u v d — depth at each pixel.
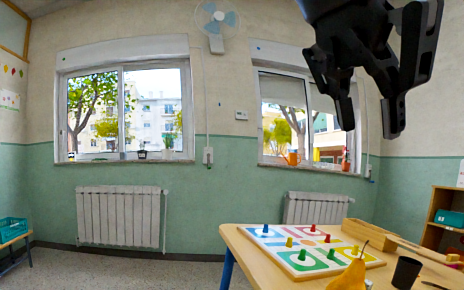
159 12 1.472
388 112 0.073
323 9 0.072
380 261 0.255
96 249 2.111
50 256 2.049
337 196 1.310
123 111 1.890
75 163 1.952
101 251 2.101
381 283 0.202
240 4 1.244
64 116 2.023
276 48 1.283
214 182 1.718
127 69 1.812
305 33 1.126
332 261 0.320
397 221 0.926
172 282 1.555
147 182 1.862
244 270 0.406
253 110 1.497
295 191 1.466
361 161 1.234
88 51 1.725
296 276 0.302
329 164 1.477
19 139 1.963
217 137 1.633
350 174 1.283
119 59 1.704
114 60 1.723
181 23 1.457
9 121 1.779
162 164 1.798
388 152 1.008
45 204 2.167
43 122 1.985
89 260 1.980
